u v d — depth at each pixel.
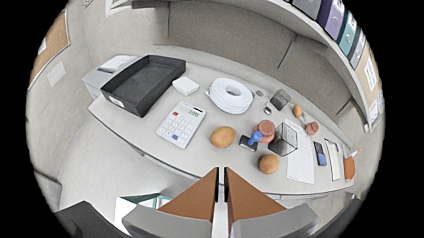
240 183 0.050
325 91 0.369
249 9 0.257
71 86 0.613
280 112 0.456
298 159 0.306
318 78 0.352
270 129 0.281
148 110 0.340
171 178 0.958
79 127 0.915
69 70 0.482
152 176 0.926
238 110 0.367
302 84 0.437
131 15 0.375
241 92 0.396
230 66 0.536
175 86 0.420
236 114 0.393
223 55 0.513
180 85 0.409
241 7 0.268
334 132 0.482
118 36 0.517
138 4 0.192
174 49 0.544
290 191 0.229
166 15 0.376
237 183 0.051
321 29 0.078
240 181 0.053
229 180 0.056
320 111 0.463
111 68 0.512
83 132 0.933
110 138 1.040
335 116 0.412
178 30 0.456
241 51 0.463
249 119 0.389
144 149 0.260
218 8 0.318
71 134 0.741
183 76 0.490
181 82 0.422
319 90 0.393
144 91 0.387
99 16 0.307
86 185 0.556
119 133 0.269
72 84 0.621
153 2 0.242
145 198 0.481
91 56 0.748
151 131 0.297
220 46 0.478
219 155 0.289
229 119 0.373
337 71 0.218
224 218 0.760
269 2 0.108
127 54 0.657
